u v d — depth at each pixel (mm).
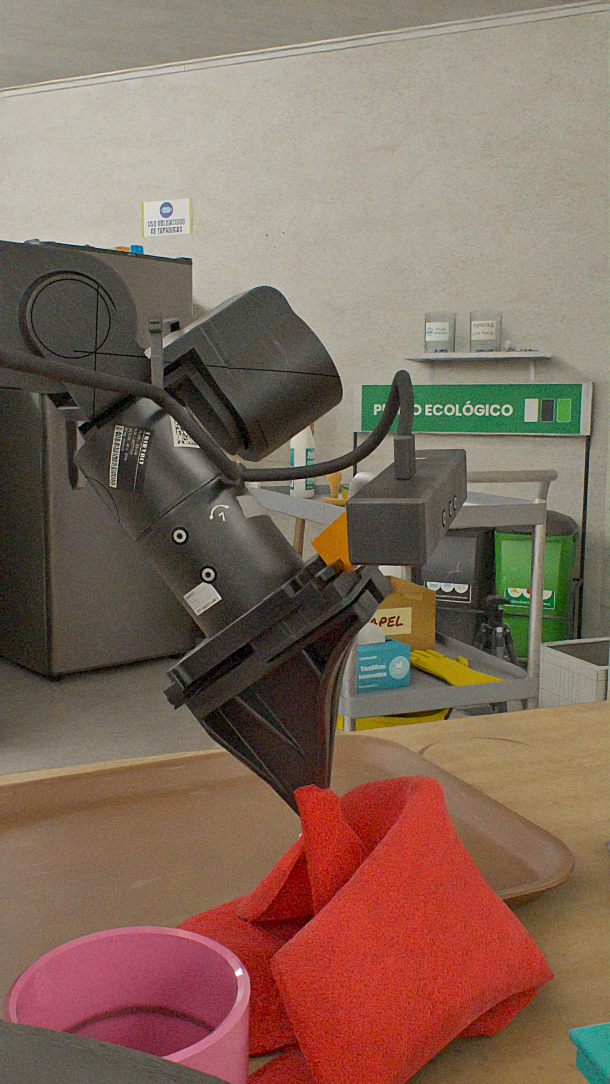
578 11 3504
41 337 382
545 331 3690
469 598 3616
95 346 390
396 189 3842
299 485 2128
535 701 1883
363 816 477
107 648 3726
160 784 716
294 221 4018
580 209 3592
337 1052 374
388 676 1865
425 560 355
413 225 3833
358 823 478
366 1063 376
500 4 3501
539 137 3617
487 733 865
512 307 3726
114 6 3543
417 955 405
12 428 3690
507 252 3709
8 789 675
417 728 877
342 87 3877
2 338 383
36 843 628
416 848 428
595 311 3613
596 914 551
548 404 3673
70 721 3206
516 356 3574
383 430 408
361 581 419
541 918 546
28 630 3723
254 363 432
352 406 4016
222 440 457
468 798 671
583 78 3536
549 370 3701
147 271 3676
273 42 3873
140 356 398
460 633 3657
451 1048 433
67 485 3550
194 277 4221
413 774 731
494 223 3715
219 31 3767
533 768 779
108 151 4309
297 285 4046
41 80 4335
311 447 2133
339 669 447
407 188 3825
